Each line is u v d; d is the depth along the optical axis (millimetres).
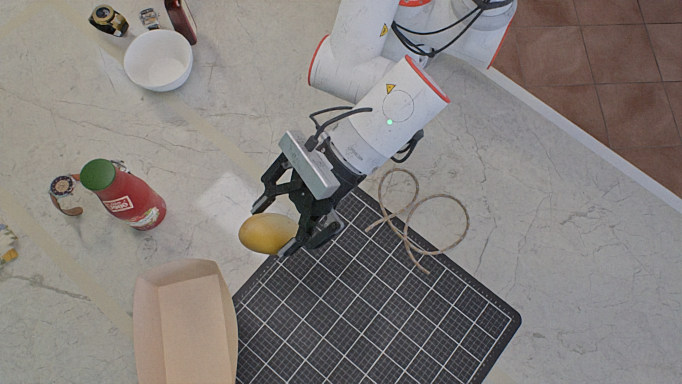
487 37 839
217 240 918
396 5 636
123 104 1008
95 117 996
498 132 1014
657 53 2105
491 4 767
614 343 879
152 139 983
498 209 957
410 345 864
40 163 959
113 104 1007
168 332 858
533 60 2072
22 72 1025
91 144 976
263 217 665
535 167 990
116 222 924
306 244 635
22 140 974
